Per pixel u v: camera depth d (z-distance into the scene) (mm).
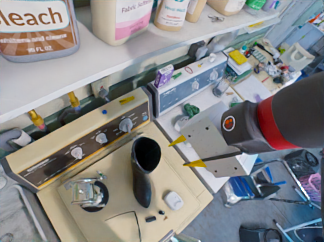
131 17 335
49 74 302
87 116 711
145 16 373
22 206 902
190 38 459
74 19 284
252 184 1371
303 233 1815
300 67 1641
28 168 579
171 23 427
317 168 1959
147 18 387
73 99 560
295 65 1672
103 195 690
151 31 432
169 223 738
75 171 758
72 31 293
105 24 326
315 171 1928
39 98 277
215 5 575
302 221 1895
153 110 960
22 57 285
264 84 1446
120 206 723
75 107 583
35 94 277
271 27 1800
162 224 729
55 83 297
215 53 1142
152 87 862
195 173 942
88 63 335
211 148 326
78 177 732
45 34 267
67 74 312
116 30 336
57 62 318
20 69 291
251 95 1318
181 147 950
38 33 260
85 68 328
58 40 288
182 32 463
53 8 240
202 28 502
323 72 176
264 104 230
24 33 251
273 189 1262
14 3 215
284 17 2448
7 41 252
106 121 734
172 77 930
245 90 1331
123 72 801
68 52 322
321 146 183
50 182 696
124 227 687
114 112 751
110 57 356
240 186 1602
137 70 866
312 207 1993
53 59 319
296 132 186
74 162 734
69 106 722
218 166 340
